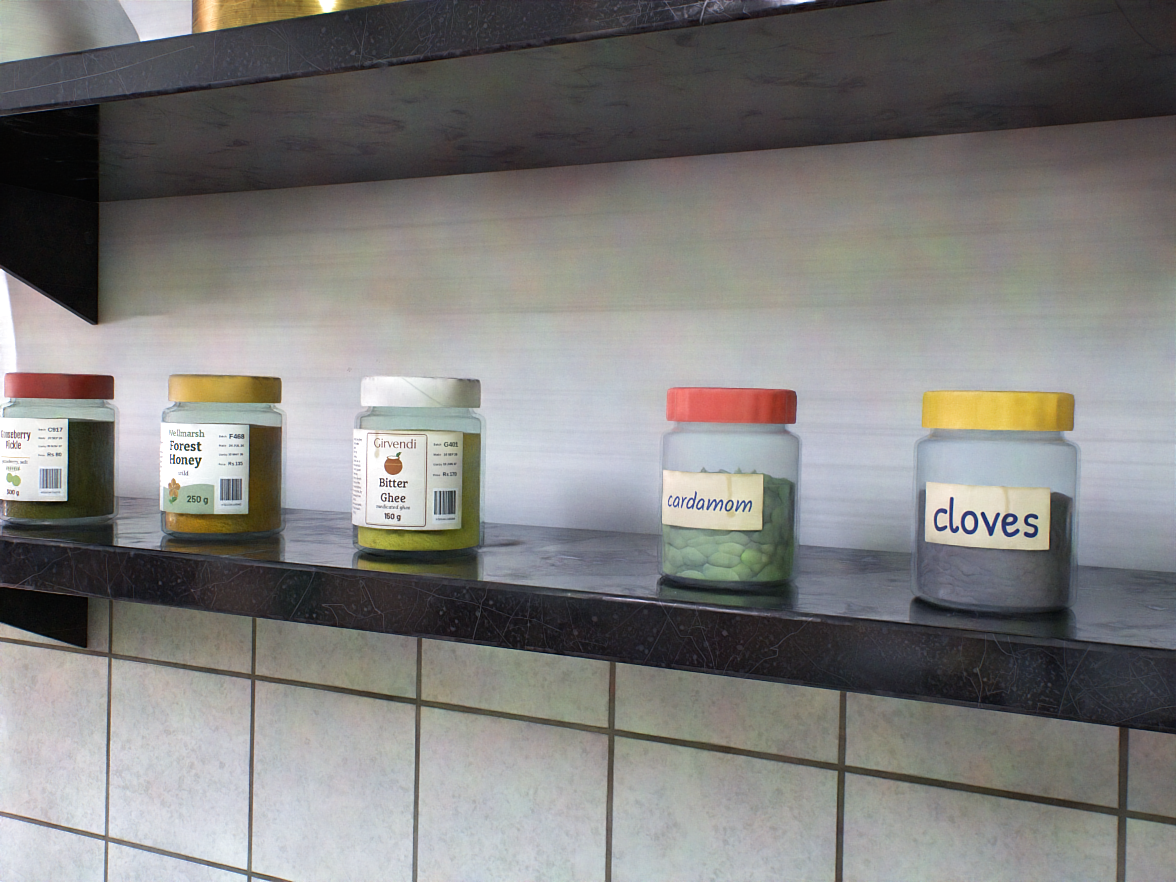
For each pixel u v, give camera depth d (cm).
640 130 67.6
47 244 93.0
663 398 75.5
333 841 86.5
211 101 63.3
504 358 80.7
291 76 58.4
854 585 55.0
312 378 88.0
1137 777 63.0
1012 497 47.6
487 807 80.7
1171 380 62.7
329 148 74.2
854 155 70.0
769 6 47.5
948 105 60.9
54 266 93.6
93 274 97.0
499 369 80.9
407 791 83.6
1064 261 64.9
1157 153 62.9
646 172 75.9
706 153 73.3
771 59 53.5
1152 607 50.6
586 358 77.9
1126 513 63.8
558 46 52.2
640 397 76.2
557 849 78.4
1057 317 65.1
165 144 74.3
